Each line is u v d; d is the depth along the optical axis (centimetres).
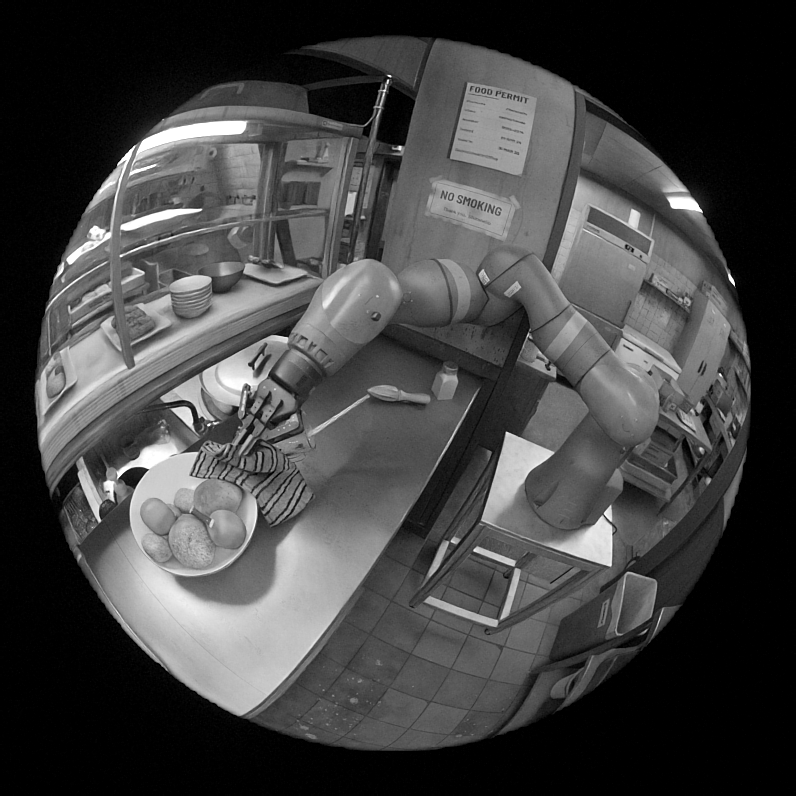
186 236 39.3
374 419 73.4
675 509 183.6
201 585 35.0
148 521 31.1
